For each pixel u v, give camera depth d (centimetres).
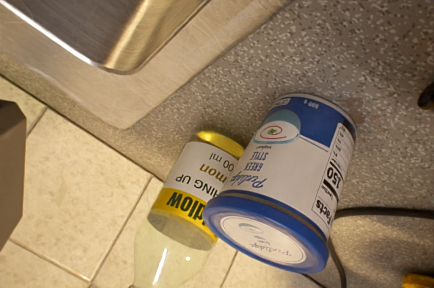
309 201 37.6
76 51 52.4
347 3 33.0
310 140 39.6
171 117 55.3
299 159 38.7
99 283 64.9
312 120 40.5
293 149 39.1
